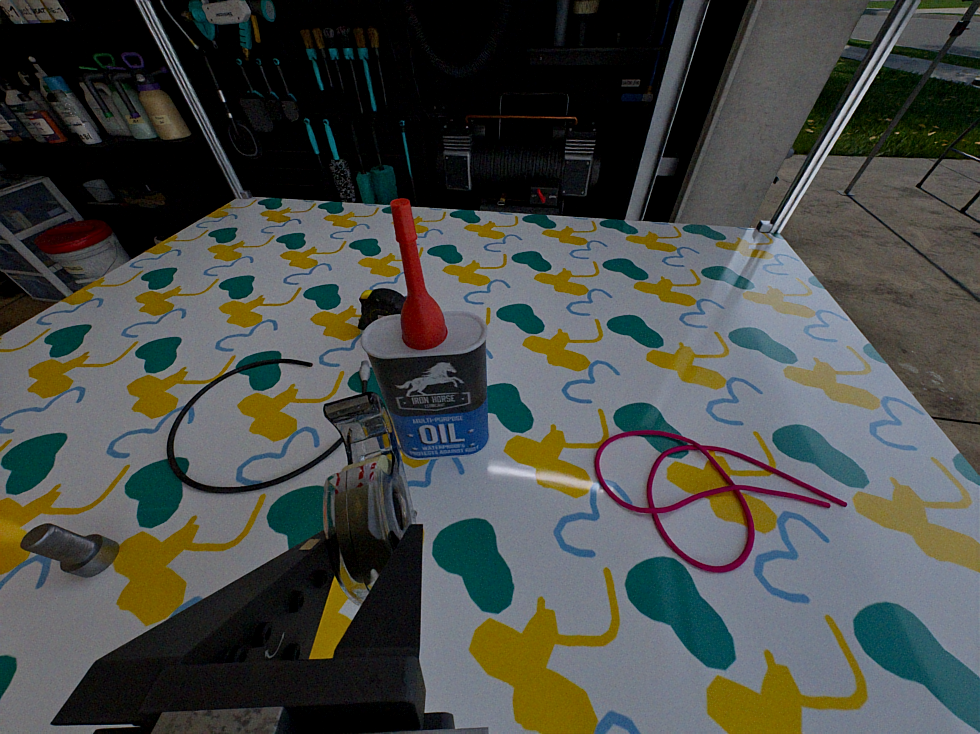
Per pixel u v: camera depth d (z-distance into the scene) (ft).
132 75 4.586
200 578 1.021
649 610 0.942
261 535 1.100
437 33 4.073
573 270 2.117
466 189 4.208
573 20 3.779
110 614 0.965
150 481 1.235
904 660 0.859
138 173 6.116
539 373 1.544
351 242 2.435
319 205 2.898
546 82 4.194
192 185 6.065
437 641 0.907
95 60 4.580
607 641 0.899
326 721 0.237
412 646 0.259
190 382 1.558
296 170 5.514
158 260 2.326
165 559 1.058
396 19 4.009
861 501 1.127
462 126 3.869
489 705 0.822
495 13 2.909
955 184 9.951
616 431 1.330
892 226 8.313
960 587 0.960
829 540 1.050
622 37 3.627
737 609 0.938
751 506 1.124
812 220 8.628
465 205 5.445
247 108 4.836
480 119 4.595
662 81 2.973
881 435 1.290
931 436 1.282
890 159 11.505
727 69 2.581
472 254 2.280
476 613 0.946
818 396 1.420
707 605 0.946
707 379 1.497
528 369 1.562
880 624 0.909
